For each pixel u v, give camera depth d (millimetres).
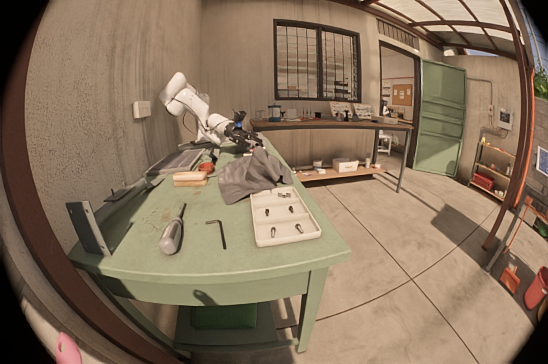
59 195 187
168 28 734
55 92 137
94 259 201
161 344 379
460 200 1679
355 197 1985
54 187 171
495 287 466
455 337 369
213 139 837
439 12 1079
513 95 879
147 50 575
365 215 1638
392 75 3761
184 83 736
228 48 1645
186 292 285
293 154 2273
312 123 1445
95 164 344
